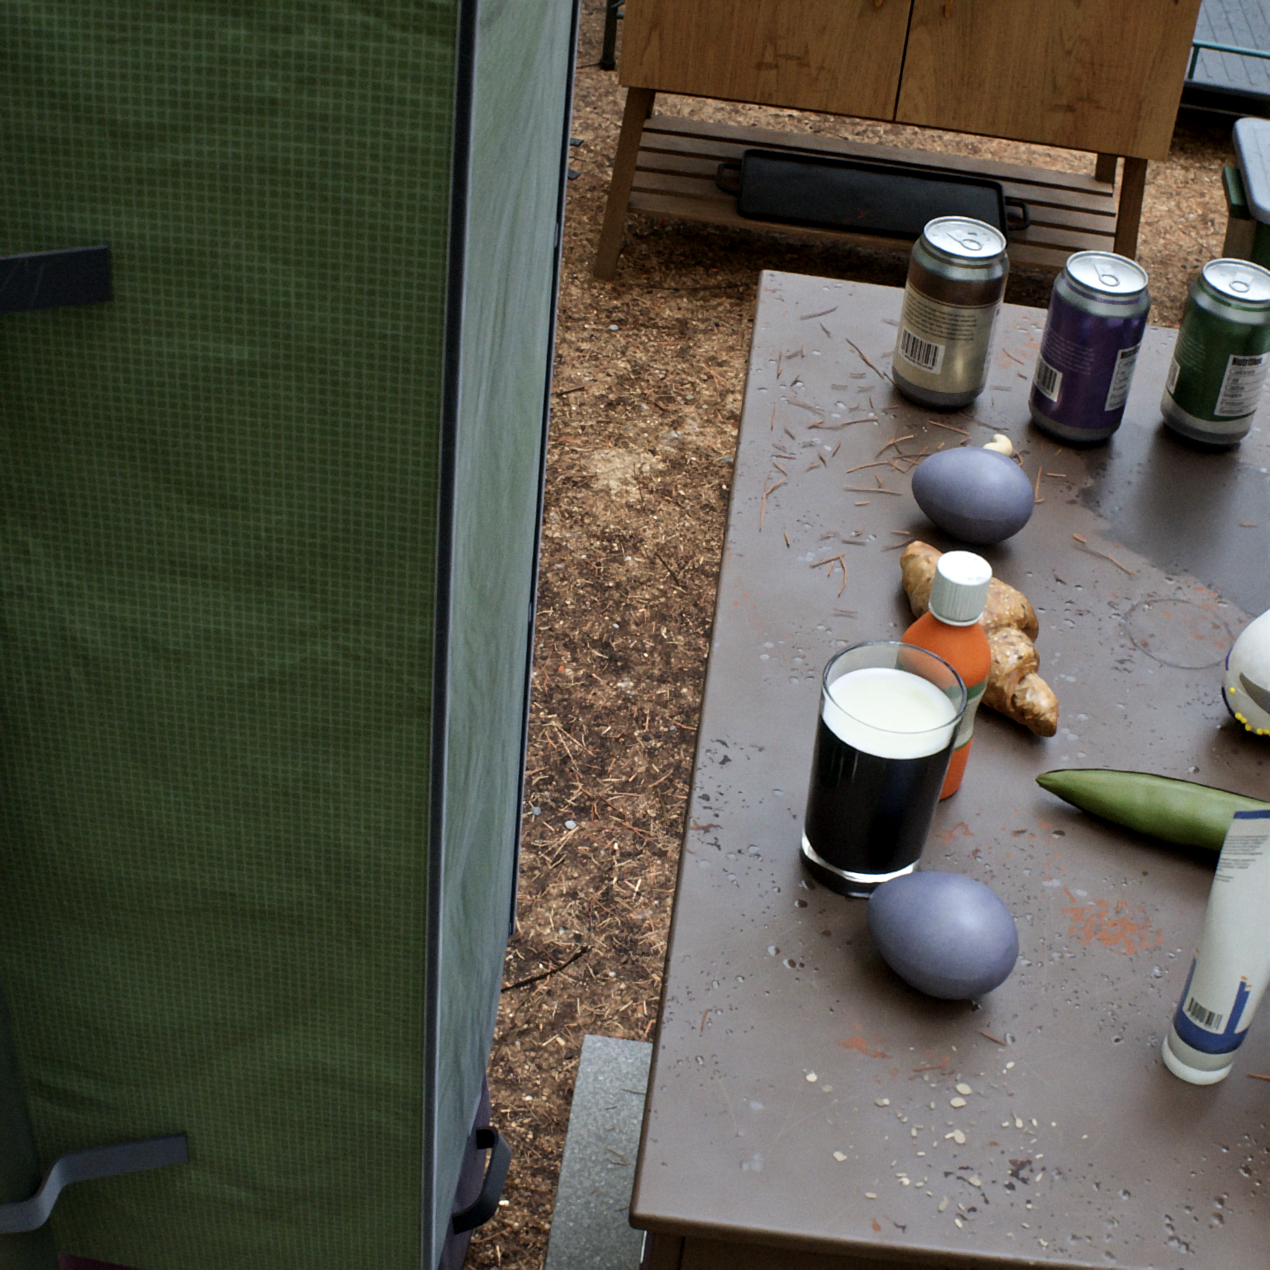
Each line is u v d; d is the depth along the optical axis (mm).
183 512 801
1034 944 1041
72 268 723
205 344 752
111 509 803
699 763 1126
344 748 866
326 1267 1101
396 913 923
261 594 821
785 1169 917
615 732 2625
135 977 969
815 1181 913
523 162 829
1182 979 1029
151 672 849
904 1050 979
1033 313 1552
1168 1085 973
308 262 728
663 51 3159
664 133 3708
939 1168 925
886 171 3635
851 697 1028
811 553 1285
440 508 784
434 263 724
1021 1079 970
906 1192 912
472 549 871
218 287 736
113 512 804
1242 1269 890
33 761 885
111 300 743
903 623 1238
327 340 747
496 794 1095
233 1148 1040
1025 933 1046
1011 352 1503
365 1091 1002
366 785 877
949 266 1359
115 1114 1033
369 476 782
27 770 889
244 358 754
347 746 865
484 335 815
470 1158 1838
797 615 1235
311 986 960
